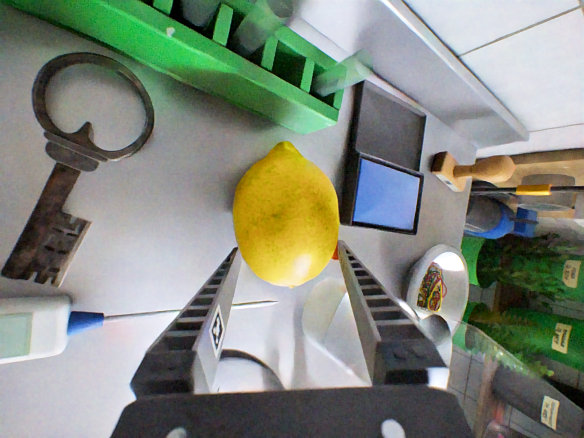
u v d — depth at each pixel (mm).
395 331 114
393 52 245
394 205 291
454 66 250
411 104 316
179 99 182
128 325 175
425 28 223
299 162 170
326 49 245
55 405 158
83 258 160
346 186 264
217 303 138
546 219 866
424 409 79
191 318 126
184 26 139
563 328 1065
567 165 398
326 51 245
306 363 258
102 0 121
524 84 275
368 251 294
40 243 143
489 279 1072
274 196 157
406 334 115
